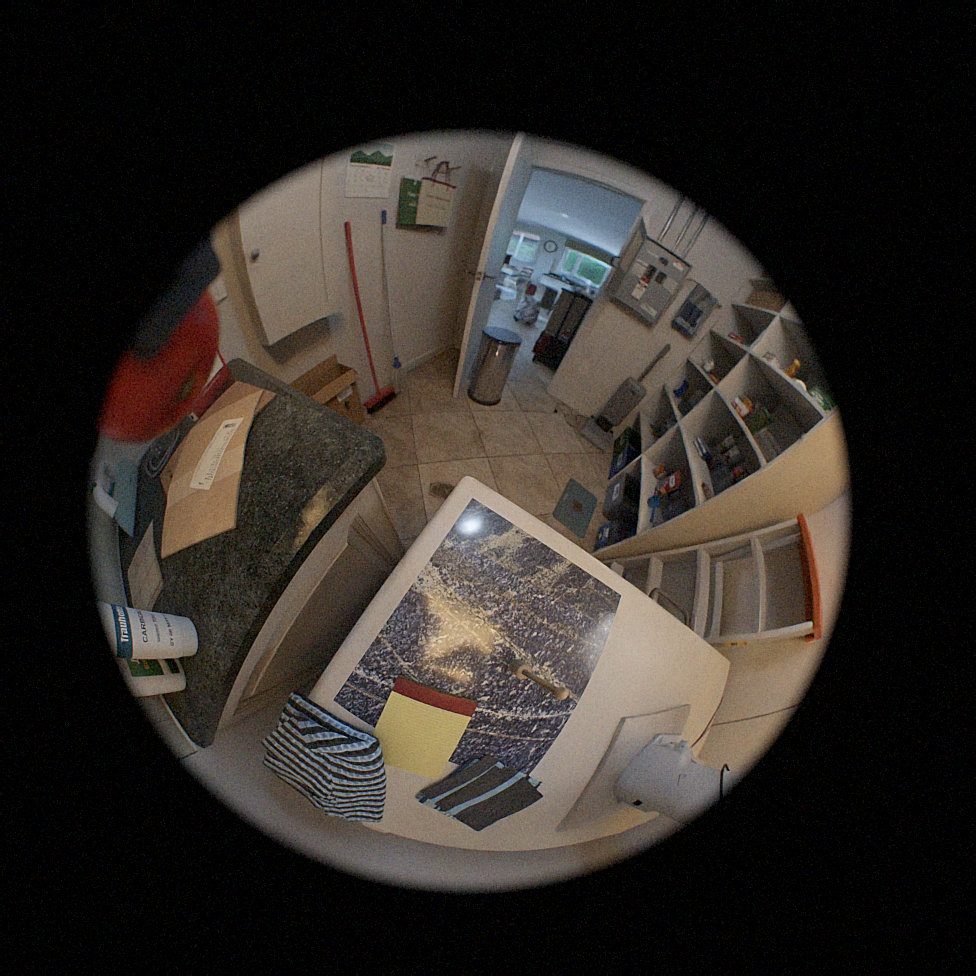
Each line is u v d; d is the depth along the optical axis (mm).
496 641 239
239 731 107
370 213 317
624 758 153
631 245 356
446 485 1278
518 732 188
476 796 124
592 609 274
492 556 281
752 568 367
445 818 101
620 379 1384
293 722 124
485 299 1128
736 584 424
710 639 338
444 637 231
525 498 1343
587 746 179
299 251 254
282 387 269
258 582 161
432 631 232
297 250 244
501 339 1108
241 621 139
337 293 557
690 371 888
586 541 1306
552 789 138
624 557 970
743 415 415
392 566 742
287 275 309
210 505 163
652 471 1094
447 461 1347
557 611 266
